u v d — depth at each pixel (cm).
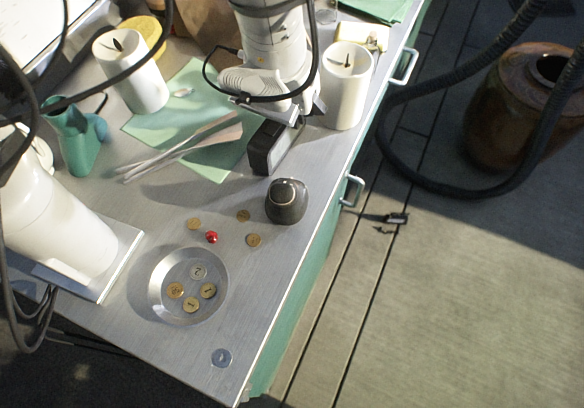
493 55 105.6
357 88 58.3
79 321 52.4
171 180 62.8
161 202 60.9
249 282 54.7
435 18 213.1
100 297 52.7
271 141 57.3
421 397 125.4
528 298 140.1
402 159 169.3
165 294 53.7
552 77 149.3
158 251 57.0
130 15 82.6
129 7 82.4
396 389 126.6
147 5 77.6
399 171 162.0
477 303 139.4
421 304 139.5
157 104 68.3
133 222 59.3
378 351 132.2
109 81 31.5
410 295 141.1
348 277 144.6
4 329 137.2
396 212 148.1
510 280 143.2
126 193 61.8
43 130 68.1
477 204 158.3
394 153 162.0
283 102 41.8
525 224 153.8
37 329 137.0
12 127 36.2
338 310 138.9
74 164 61.0
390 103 138.4
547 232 152.1
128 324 52.1
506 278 143.6
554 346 132.3
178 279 54.7
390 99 138.2
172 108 70.0
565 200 158.7
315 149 65.3
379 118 147.4
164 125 68.2
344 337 134.5
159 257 56.6
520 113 127.8
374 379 128.1
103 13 76.7
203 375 49.0
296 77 45.7
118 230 57.4
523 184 162.5
